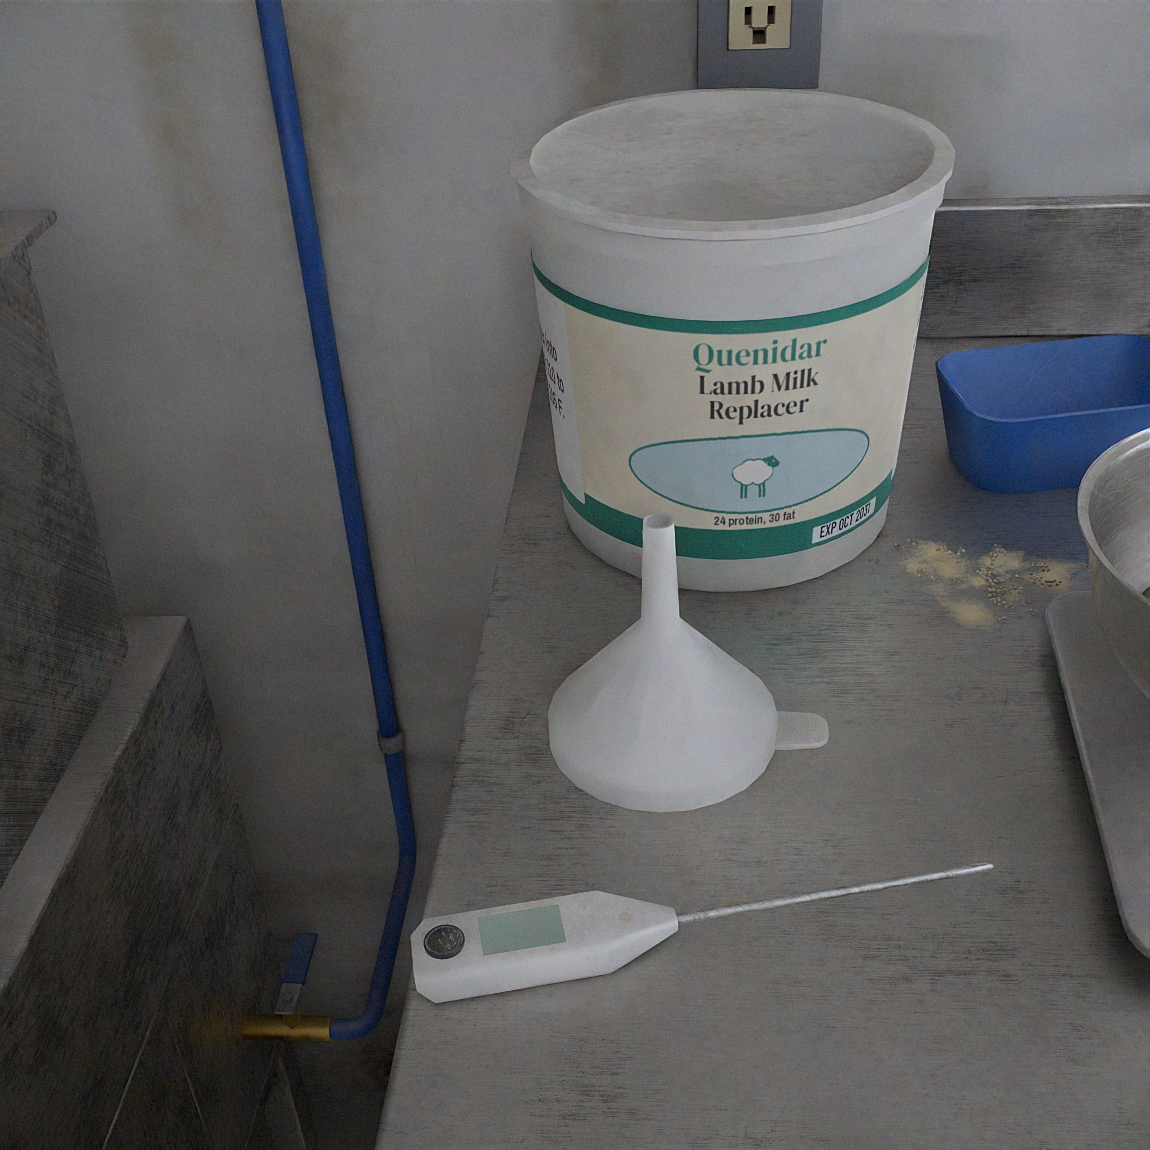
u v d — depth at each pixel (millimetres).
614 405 645
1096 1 804
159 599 1111
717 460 640
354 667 1136
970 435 734
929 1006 483
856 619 667
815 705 617
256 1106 1124
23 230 767
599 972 497
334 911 1311
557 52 843
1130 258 871
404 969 1352
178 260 941
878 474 684
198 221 924
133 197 918
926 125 664
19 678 778
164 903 928
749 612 676
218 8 844
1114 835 520
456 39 843
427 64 853
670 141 672
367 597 1067
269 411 1003
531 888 537
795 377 615
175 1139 948
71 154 904
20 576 777
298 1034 1082
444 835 563
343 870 1277
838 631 660
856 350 620
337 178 899
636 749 565
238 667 1145
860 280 599
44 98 884
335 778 1210
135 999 880
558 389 681
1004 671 630
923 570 694
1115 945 500
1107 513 579
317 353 951
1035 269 880
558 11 830
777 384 615
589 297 620
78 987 799
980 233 869
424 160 888
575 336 641
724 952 507
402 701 1153
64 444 829
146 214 924
